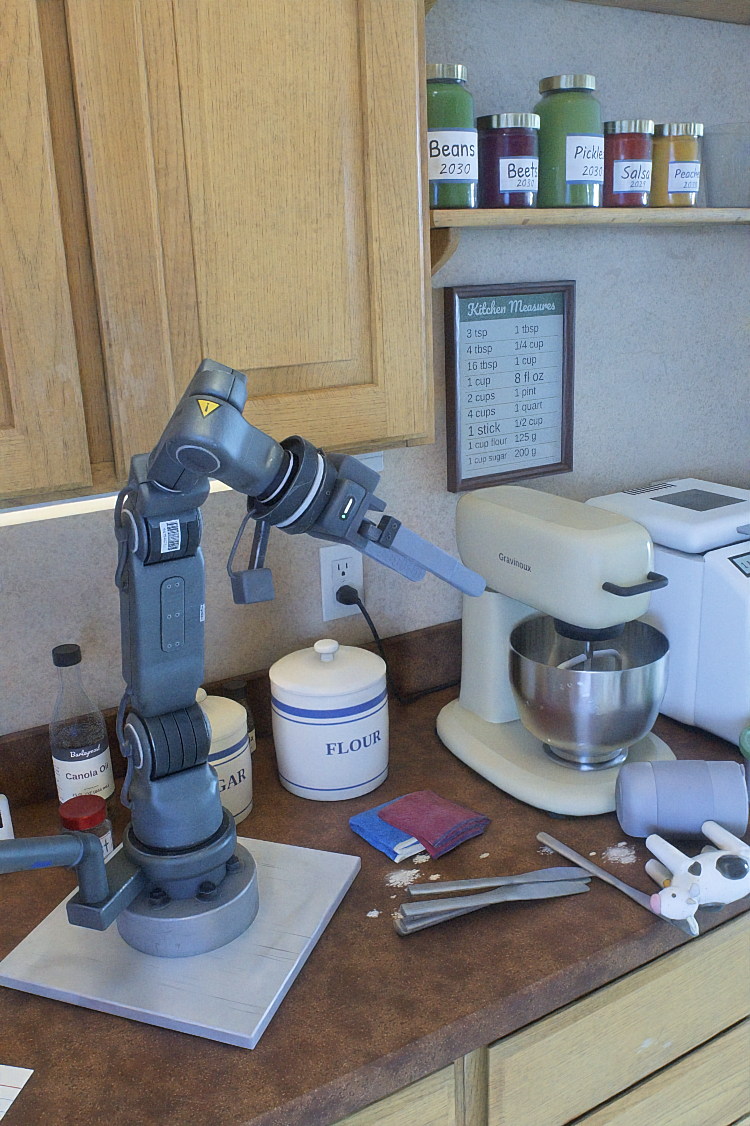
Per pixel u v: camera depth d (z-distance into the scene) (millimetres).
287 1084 813
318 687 1202
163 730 921
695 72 1563
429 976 932
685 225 1589
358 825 1173
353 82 942
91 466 914
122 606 885
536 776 1215
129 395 896
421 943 978
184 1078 823
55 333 850
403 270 1009
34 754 1249
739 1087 1174
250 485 694
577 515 1204
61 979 921
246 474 683
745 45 1604
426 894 1012
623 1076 1041
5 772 1235
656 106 1539
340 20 917
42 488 876
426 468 1478
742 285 1731
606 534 1133
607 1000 998
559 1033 966
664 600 1373
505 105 1400
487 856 1117
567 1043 977
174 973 924
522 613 1332
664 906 964
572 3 1416
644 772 1113
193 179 880
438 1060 867
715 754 1319
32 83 793
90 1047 860
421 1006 895
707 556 1300
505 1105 950
